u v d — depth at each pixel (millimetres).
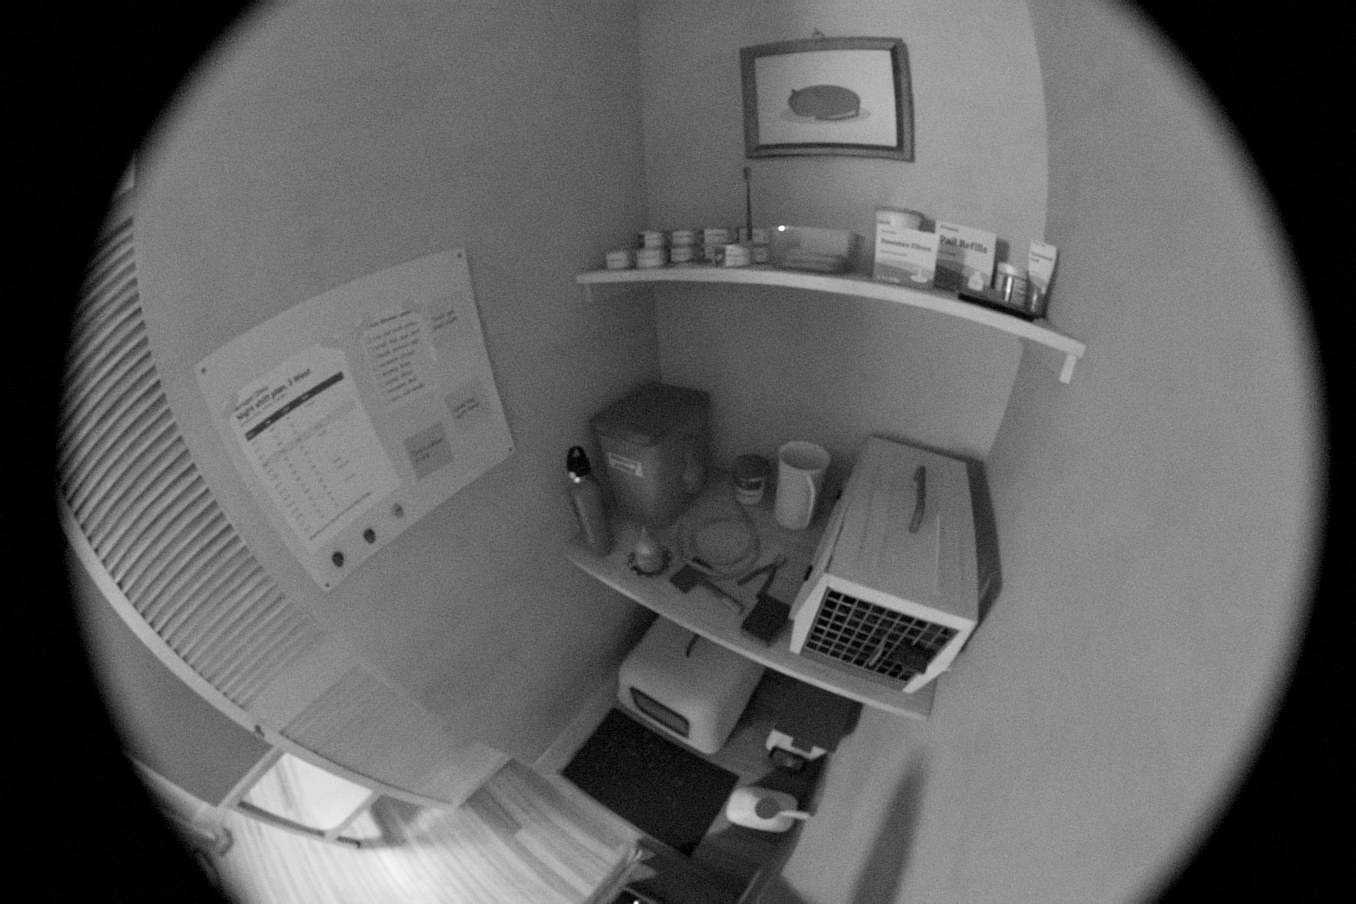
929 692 482
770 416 912
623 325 835
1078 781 86
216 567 218
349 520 378
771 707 1250
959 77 266
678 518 924
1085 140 140
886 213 451
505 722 766
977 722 294
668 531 887
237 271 142
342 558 366
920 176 439
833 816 565
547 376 685
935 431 687
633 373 923
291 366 256
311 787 461
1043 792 114
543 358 663
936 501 548
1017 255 410
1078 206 219
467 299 474
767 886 557
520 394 640
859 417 779
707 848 778
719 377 933
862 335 680
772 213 634
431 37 176
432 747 706
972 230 388
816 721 891
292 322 240
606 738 1150
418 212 346
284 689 320
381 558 443
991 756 222
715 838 811
